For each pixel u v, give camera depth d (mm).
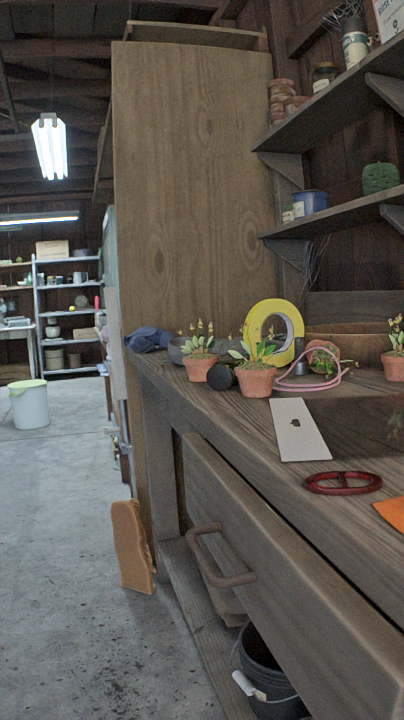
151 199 1492
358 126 1262
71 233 6214
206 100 1497
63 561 1657
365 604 235
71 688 991
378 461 363
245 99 1534
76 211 5354
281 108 1297
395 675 176
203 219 1547
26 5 1942
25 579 1517
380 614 237
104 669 1074
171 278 1542
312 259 1629
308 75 1478
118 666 1088
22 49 2300
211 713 911
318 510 295
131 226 1485
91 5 2052
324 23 1248
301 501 320
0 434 3469
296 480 342
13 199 5891
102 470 2664
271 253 1627
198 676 1047
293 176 1448
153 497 1466
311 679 262
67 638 1202
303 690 275
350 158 1334
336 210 985
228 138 1536
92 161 4783
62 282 6263
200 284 1571
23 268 6033
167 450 1460
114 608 1365
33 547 1758
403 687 169
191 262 1554
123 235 1482
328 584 261
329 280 1559
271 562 326
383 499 293
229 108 1523
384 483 319
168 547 1434
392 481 320
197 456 531
